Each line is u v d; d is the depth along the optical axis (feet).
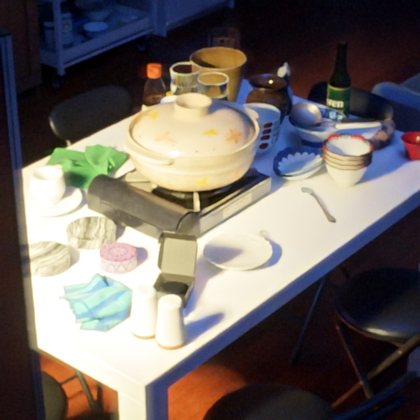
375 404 7.072
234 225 8.747
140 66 17.016
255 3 19.292
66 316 7.733
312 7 19.152
